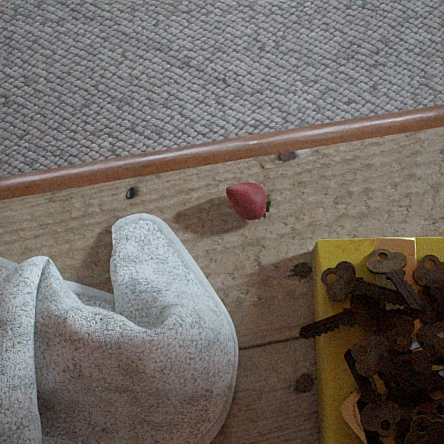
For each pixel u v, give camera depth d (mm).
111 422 480
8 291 462
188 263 509
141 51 1409
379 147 539
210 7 1435
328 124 550
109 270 513
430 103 1389
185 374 455
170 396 461
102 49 1410
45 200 526
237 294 510
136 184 529
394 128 543
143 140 1363
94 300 503
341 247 492
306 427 488
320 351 479
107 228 521
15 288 461
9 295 460
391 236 522
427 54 1415
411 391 453
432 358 462
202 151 539
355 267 489
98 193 527
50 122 1371
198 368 458
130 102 1382
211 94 1388
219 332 473
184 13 1431
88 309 453
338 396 467
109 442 480
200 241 519
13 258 515
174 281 490
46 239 518
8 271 508
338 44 1418
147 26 1423
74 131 1367
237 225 522
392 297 467
